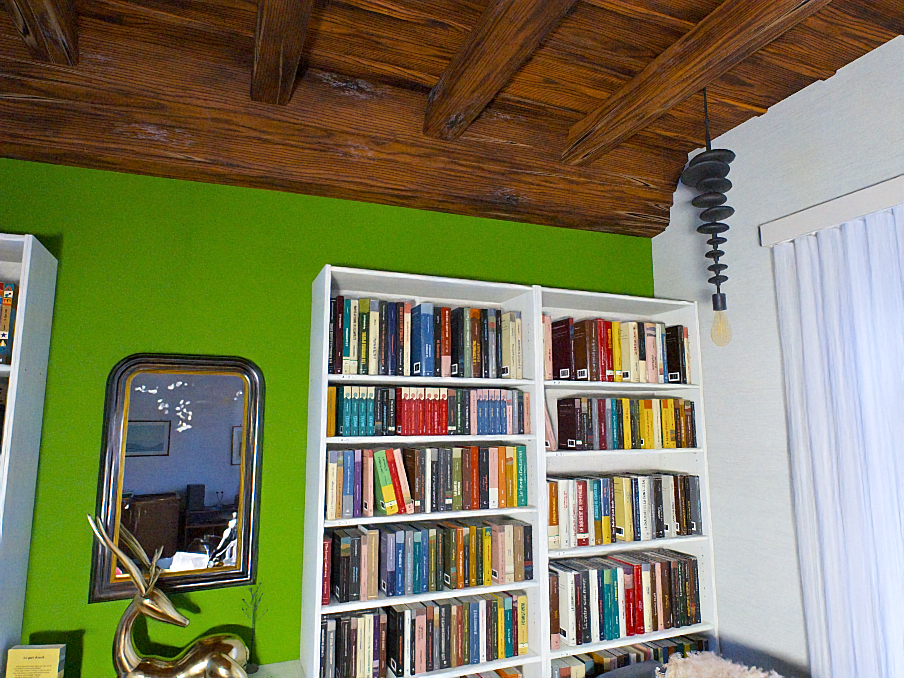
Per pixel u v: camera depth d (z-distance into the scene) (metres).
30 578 1.695
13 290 1.566
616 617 2.150
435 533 1.929
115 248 1.896
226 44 1.838
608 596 2.144
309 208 2.163
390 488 1.887
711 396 2.404
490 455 2.043
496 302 2.395
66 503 1.753
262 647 1.906
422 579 1.893
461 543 1.952
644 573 2.225
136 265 1.913
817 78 2.005
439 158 2.226
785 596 2.052
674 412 2.383
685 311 2.512
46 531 1.725
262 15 1.531
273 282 2.077
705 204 1.844
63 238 1.843
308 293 2.120
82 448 1.787
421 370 1.989
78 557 1.746
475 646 1.927
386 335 1.957
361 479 1.956
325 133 2.061
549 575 2.069
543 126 2.306
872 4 1.666
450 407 2.002
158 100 1.859
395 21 1.732
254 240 2.071
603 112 2.144
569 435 2.236
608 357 2.303
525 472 2.085
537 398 2.110
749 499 2.209
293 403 2.047
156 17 1.696
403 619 1.851
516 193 2.372
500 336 2.117
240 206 2.068
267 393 2.018
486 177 2.320
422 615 1.879
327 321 1.851
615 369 2.306
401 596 1.849
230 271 2.025
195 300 1.969
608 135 2.175
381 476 1.881
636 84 1.978
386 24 1.745
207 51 1.837
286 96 1.920
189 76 1.854
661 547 2.561
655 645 2.234
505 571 2.005
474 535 1.983
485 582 1.966
